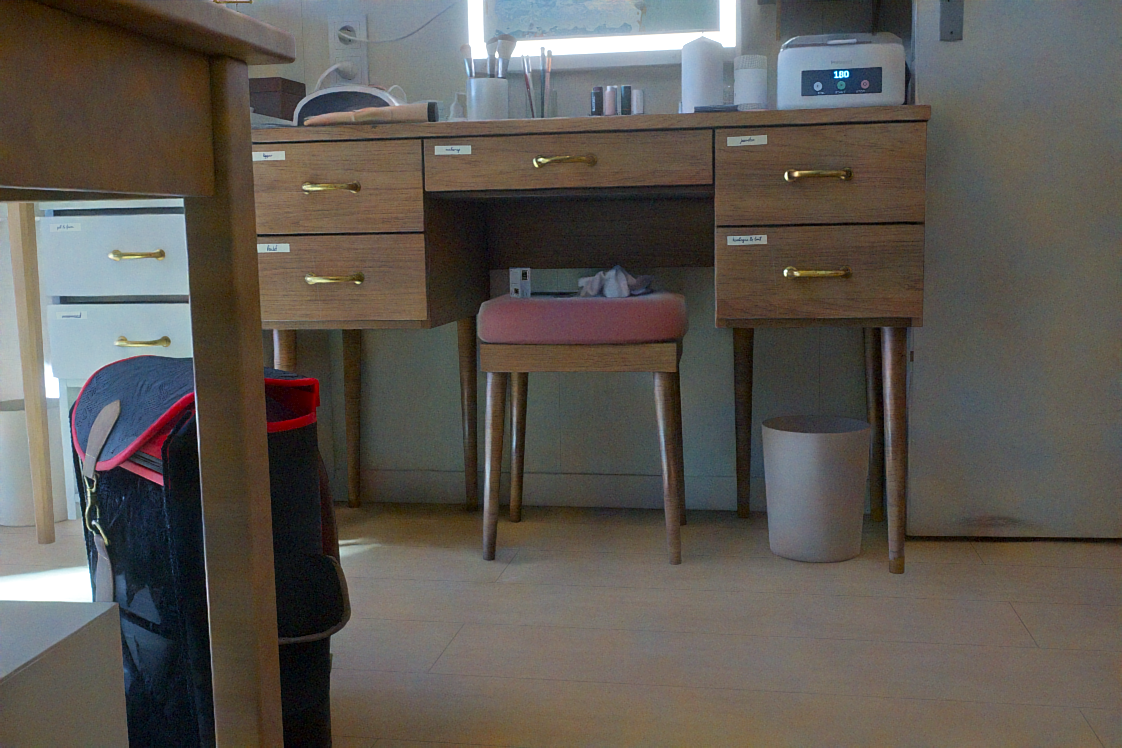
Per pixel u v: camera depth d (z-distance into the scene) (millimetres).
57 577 1928
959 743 1252
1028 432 1997
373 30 2307
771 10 2167
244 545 886
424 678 1463
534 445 2359
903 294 1752
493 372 1940
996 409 1998
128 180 734
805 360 2240
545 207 2260
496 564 1955
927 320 1991
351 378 2330
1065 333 1969
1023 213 1951
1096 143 1925
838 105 1769
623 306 1882
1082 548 1984
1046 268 1959
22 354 2091
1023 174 1943
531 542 2088
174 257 1999
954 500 2026
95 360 2052
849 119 1729
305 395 1202
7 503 2263
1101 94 1914
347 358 2325
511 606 1736
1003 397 1994
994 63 1926
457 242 2070
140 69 748
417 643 1588
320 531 1204
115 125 719
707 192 1866
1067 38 1908
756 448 2279
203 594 1120
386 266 1892
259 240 1925
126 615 1175
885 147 1729
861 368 2223
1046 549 1982
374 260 1894
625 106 2129
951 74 1935
